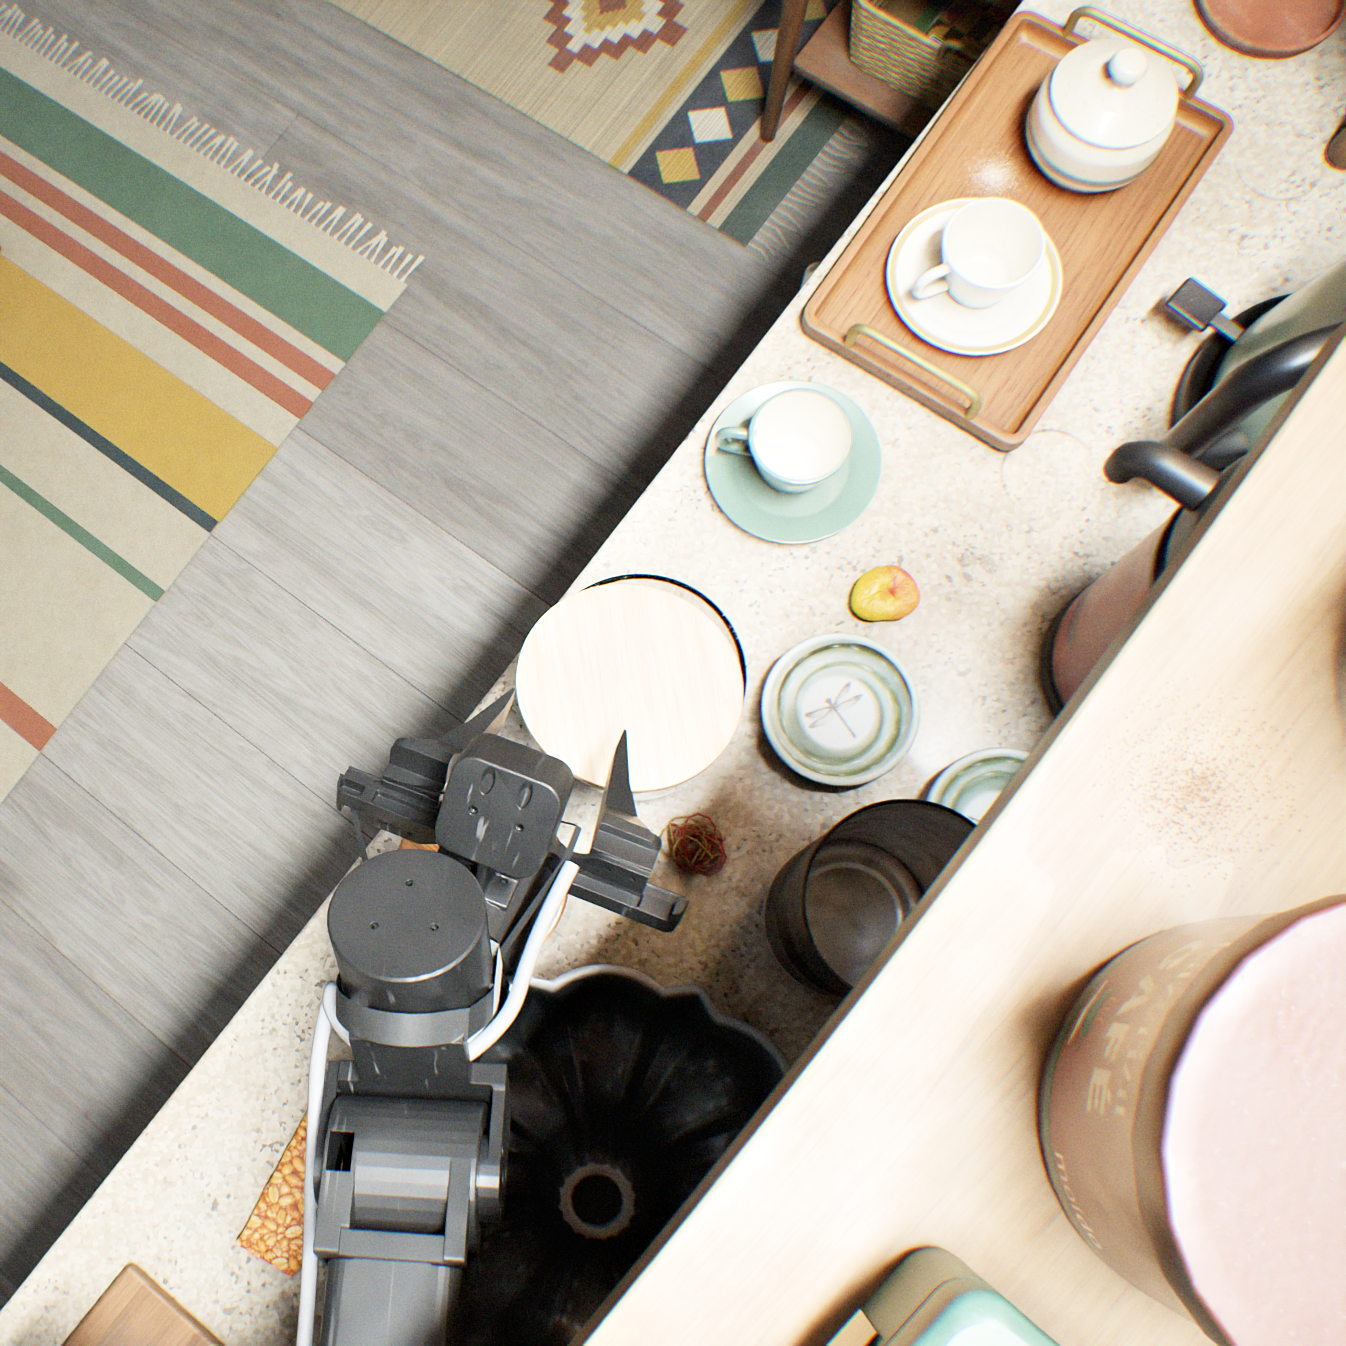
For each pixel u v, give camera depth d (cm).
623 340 185.1
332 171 197.3
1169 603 34.5
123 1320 89.9
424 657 184.4
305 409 192.3
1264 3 88.0
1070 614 81.2
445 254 192.0
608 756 76.0
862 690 86.9
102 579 194.7
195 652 190.8
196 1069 92.9
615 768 67.9
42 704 193.8
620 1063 86.7
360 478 189.7
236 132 201.3
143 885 187.6
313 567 189.2
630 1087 86.1
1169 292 87.2
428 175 194.2
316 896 182.7
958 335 88.3
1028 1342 27.9
